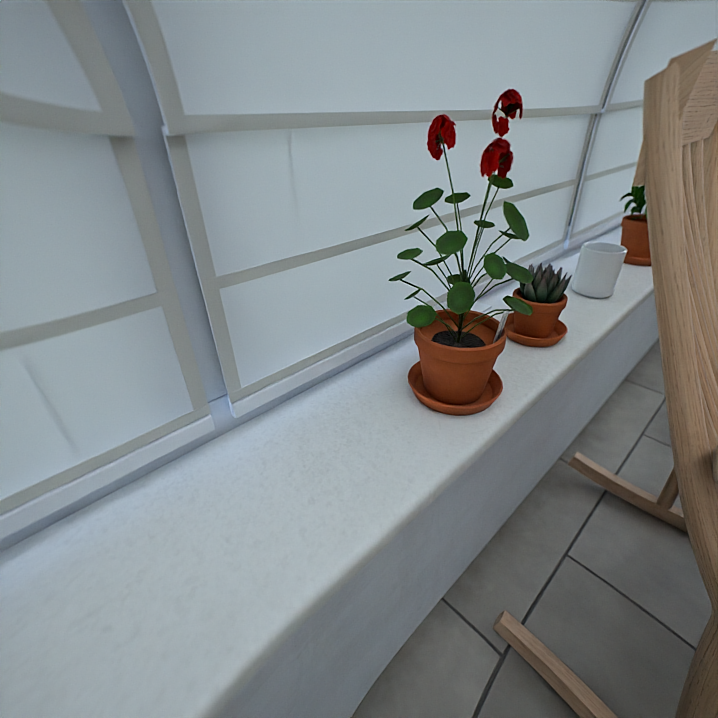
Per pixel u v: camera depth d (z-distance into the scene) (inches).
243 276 16.38
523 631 30.46
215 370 17.93
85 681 11.62
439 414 20.41
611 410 56.97
